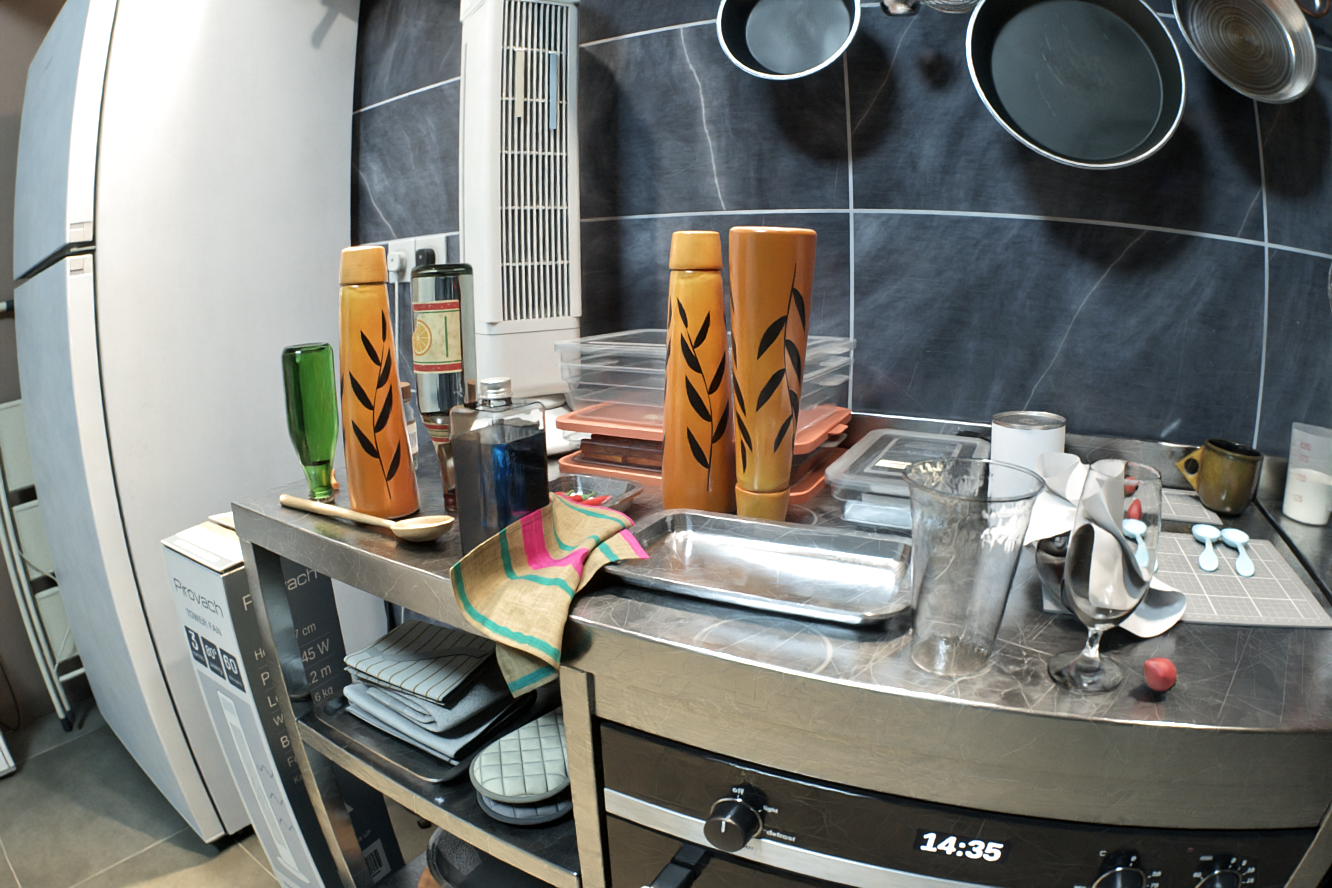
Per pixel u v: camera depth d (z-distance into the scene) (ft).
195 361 3.640
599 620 1.738
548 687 3.203
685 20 3.247
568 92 3.142
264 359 4.097
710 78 3.260
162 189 3.242
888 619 1.685
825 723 1.462
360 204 4.639
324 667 3.245
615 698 1.774
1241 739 0.982
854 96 2.948
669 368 2.425
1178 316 2.429
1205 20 1.861
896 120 2.882
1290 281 2.093
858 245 3.100
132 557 3.322
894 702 1.373
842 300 3.191
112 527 3.182
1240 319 2.269
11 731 4.194
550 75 3.061
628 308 3.745
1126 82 2.132
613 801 1.840
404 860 4.044
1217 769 1.014
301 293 4.293
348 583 2.232
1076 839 1.208
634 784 1.790
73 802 3.666
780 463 2.269
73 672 4.659
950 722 1.317
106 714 4.515
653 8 3.312
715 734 1.643
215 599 2.749
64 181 2.696
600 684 1.788
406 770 2.453
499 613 1.816
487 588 1.874
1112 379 2.640
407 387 2.968
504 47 2.929
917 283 3.004
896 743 1.386
